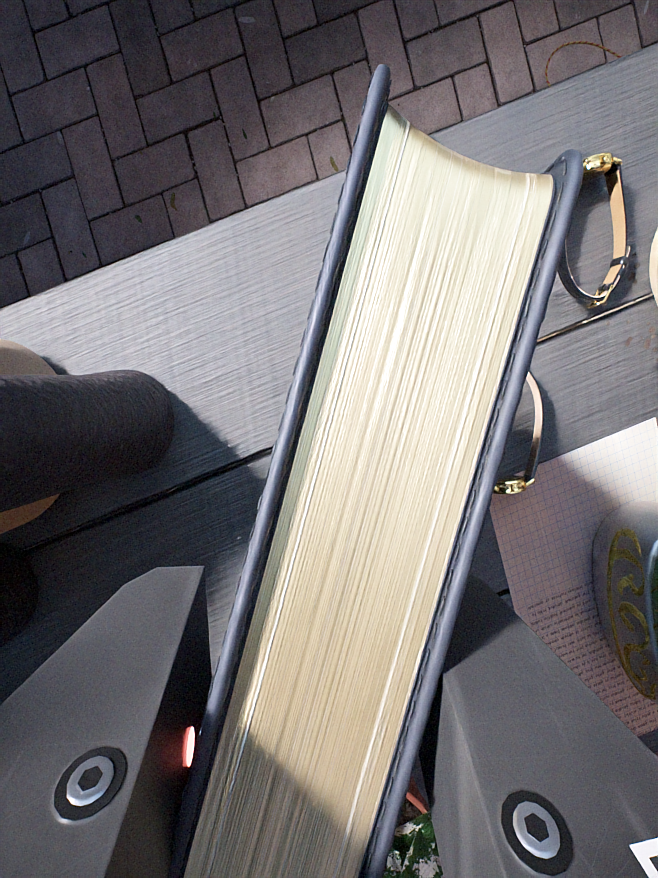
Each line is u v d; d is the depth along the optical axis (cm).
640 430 31.2
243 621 7.3
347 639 7.6
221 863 7.8
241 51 120.9
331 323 7.3
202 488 30.7
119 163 121.8
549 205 7.3
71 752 6.2
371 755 7.8
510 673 7.6
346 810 7.8
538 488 31.3
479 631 8.4
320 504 7.5
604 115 30.0
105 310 29.8
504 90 123.4
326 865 7.9
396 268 7.3
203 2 119.9
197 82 121.1
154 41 120.2
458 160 7.3
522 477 29.4
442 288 7.3
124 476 27.8
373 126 6.9
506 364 7.5
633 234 30.5
